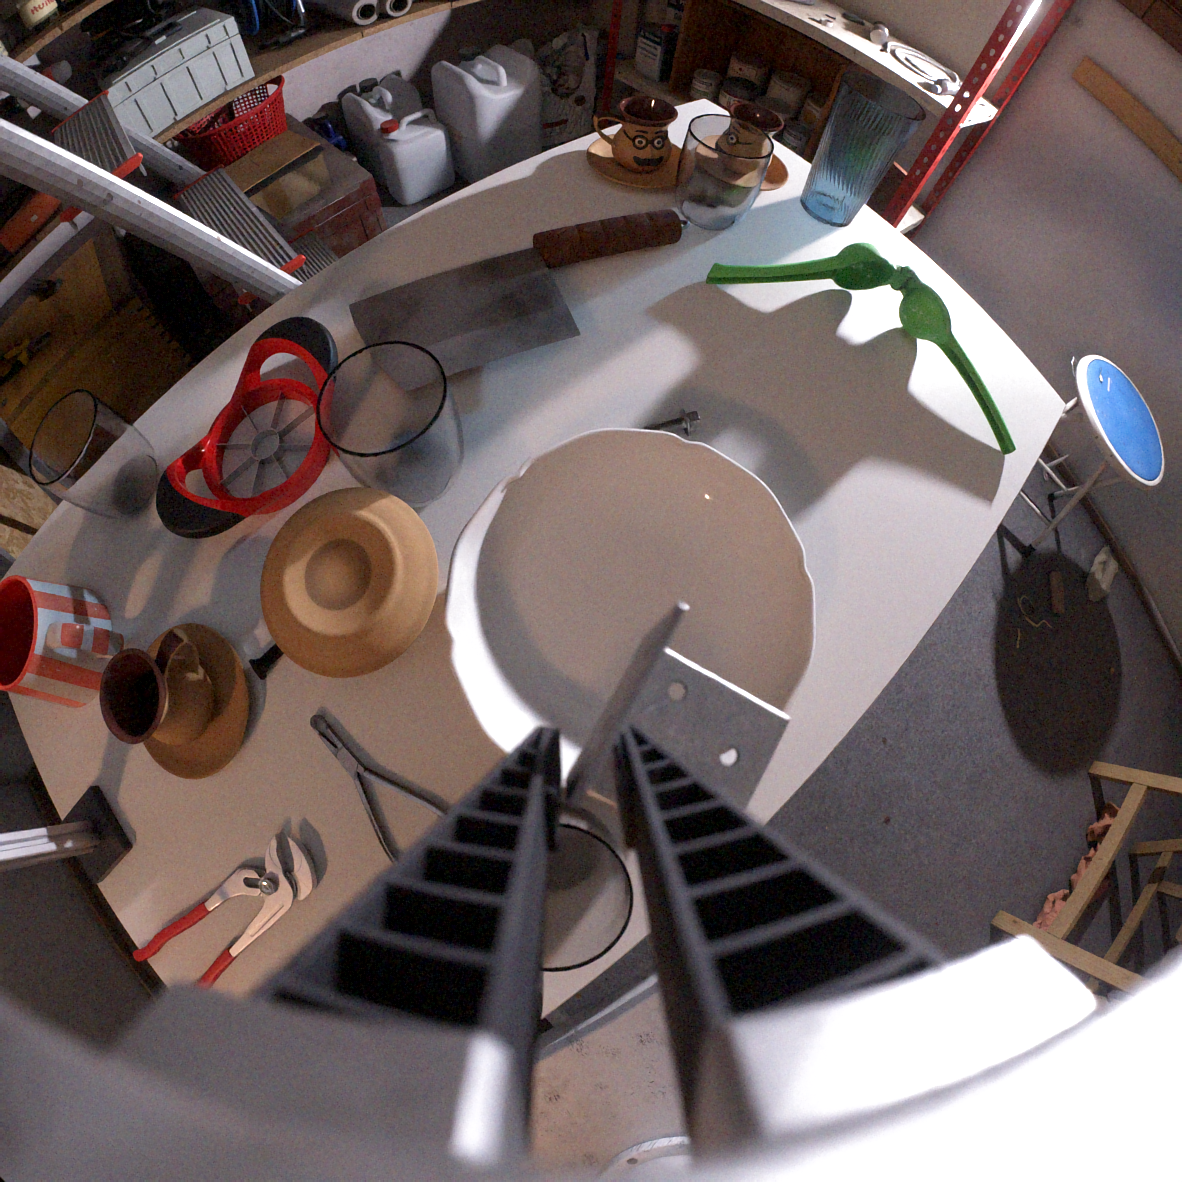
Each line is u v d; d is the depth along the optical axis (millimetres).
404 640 284
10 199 557
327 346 336
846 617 378
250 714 329
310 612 275
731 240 455
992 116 723
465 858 60
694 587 364
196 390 379
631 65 1158
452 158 1292
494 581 346
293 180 845
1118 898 1006
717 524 368
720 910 51
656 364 412
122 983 714
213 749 315
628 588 360
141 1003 719
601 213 450
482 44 1202
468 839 71
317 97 1040
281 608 275
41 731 301
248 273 462
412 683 345
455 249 428
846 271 446
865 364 434
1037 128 691
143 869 291
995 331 470
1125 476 775
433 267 421
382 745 334
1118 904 1002
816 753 355
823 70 957
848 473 405
